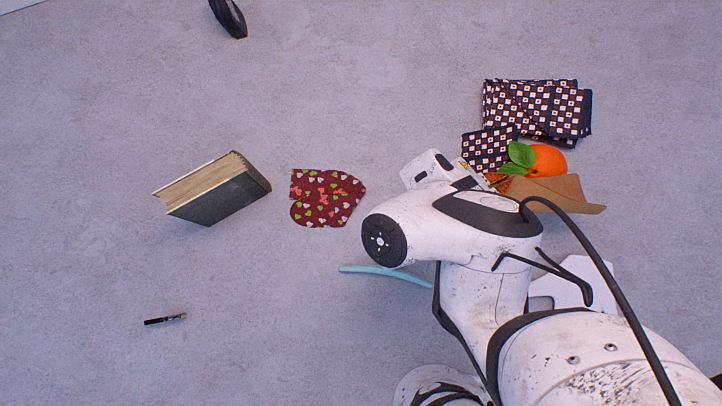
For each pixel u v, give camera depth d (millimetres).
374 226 498
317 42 970
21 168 907
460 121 935
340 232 886
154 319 833
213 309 853
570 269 851
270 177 907
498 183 759
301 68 957
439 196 538
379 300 859
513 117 898
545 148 831
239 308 854
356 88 949
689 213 899
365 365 835
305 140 924
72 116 931
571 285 847
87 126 927
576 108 886
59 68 952
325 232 885
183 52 962
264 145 921
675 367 243
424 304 858
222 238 881
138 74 951
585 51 970
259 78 951
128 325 846
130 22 976
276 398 822
